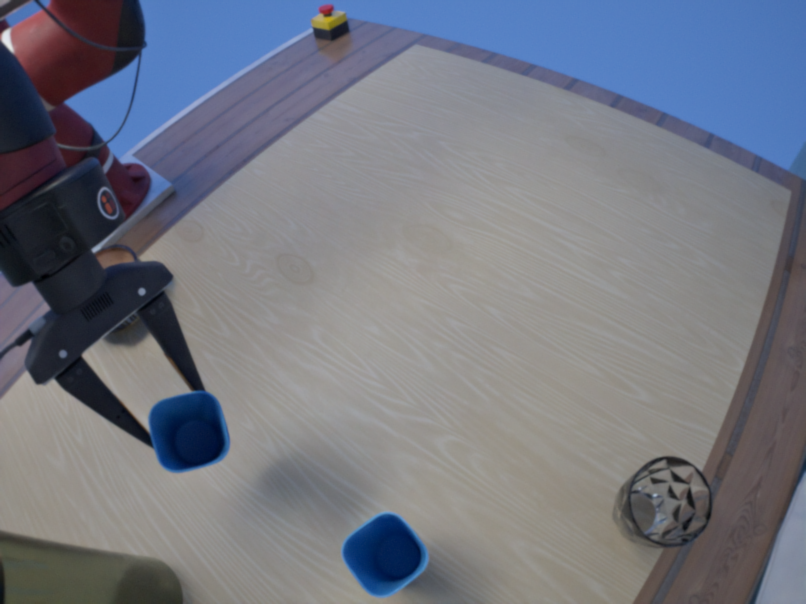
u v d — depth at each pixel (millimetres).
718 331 525
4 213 224
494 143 758
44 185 239
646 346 528
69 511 484
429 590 413
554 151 734
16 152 220
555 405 505
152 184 794
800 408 454
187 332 616
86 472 513
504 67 900
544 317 568
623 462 458
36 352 273
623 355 526
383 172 745
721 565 381
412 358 558
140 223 763
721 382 488
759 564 372
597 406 497
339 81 933
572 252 617
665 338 530
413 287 614
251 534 460
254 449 515
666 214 637
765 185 651
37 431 551
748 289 551
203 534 463
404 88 883
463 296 598
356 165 763
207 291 652
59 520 477
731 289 555
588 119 775
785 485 410
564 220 650
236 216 732
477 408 515
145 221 764
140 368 592
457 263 628
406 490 473
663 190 664
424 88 875
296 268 655
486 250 634
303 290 632
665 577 387
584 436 481
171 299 653
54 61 462
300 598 419
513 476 468
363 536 386
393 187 723
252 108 919
